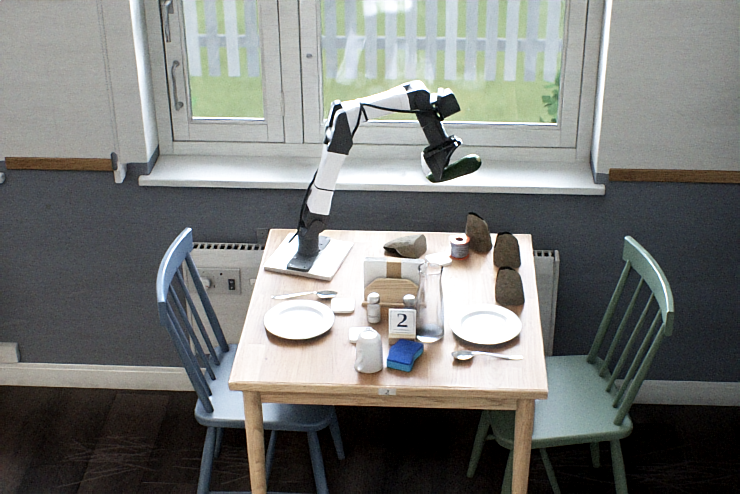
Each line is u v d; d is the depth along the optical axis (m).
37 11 3.565
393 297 3.312
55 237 3.951
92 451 3.936
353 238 3.656
